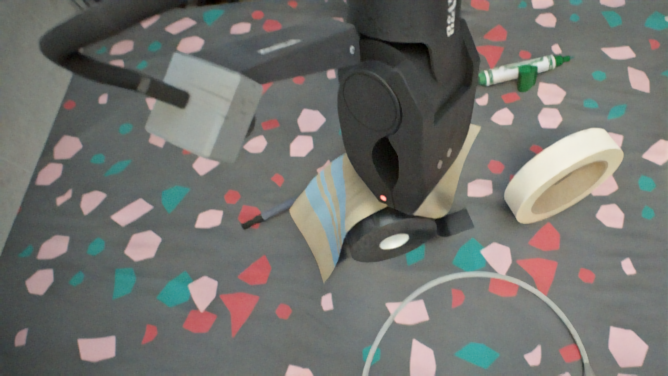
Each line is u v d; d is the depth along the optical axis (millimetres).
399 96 218
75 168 472
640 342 363
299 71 188
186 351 374
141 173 465
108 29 95
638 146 456
